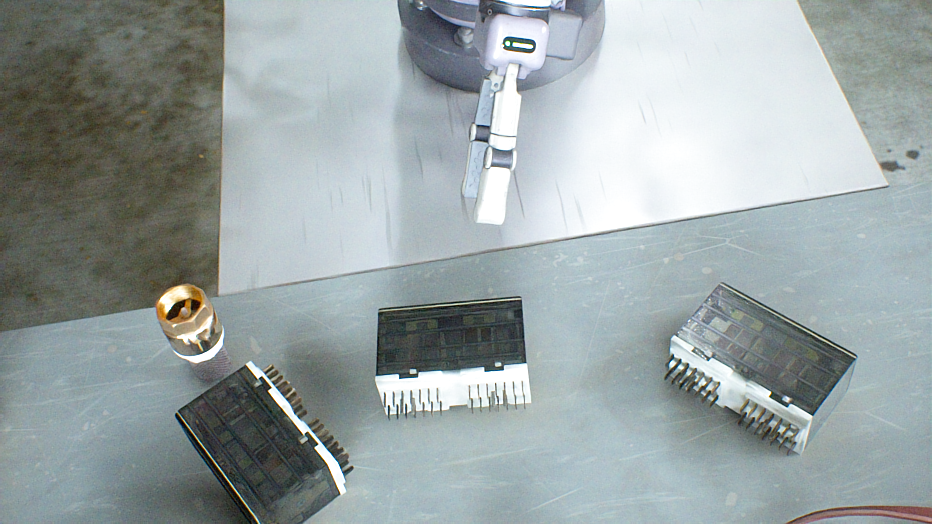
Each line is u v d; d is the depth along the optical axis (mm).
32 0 2608
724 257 747
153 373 736
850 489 634
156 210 2144
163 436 705
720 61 1050
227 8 1180
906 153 2035
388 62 1100
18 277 2071
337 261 945
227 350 742
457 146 1017
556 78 1056
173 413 715
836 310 711
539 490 654
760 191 944
